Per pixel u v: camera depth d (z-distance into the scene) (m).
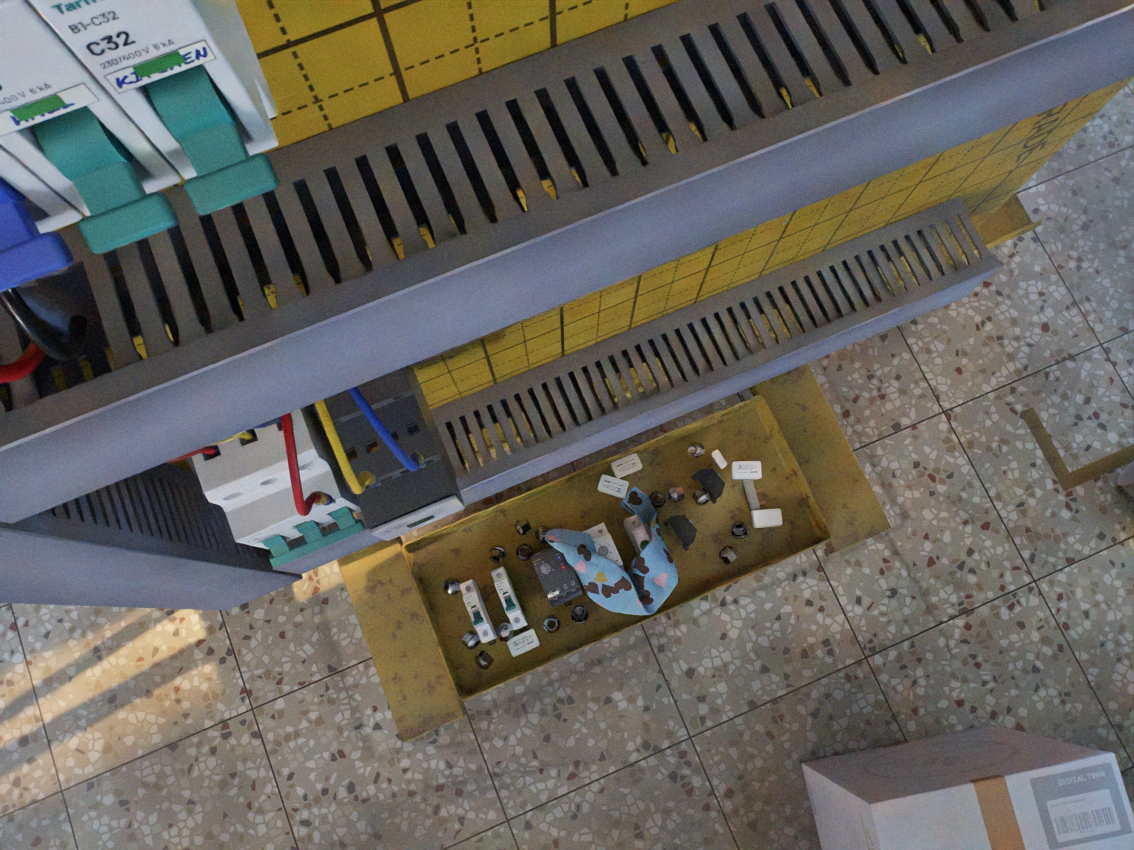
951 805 0.982
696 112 0.264
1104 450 1.381
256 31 0.215
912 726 1.287
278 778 1.270
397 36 0.237
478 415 0.625
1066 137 0.582
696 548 1.191
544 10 0.251
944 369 1.412
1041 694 1.297
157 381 0.242
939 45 0.269
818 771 1.195
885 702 1.294
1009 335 1.425
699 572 1.184
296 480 0.312
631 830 1.254
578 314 0.514
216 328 0.248
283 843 1.250
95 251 0.138
